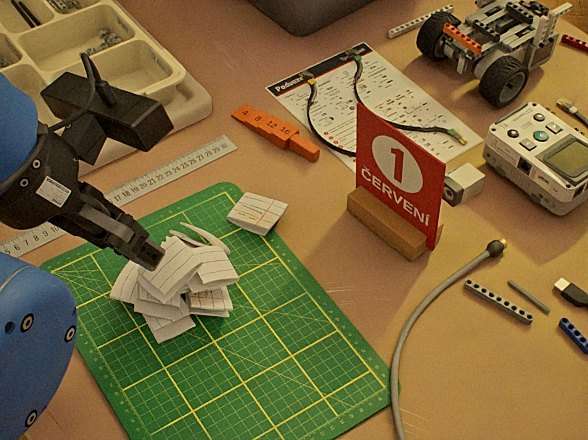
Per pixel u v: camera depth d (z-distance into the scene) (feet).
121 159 3.039
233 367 2.506
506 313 2.666
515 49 3.224
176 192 2.947
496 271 2.768
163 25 3.525
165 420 2.394
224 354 2.533
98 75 2.038
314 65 3.387
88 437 2.368
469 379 2.514
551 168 2.826
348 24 3.561
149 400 2.432
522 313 2.654
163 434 2.367
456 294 2.706
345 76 3.348
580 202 2.904
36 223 2.009
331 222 2.880
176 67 3.107
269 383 2.476
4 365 1.348
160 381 2.471
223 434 2.372
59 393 2.451
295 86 3.303
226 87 3.295
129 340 2.555
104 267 2.723
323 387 2.472
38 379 1.467
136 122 1.990
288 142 3.074
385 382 2.488
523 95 3.310
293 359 2.529
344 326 2.606
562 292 2.697
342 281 2.727
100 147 2.131
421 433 2.401
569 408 2.463
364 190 2.860
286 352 2.543
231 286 2.689
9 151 1.835
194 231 2.826
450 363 2.547
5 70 3.076
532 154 2.870
